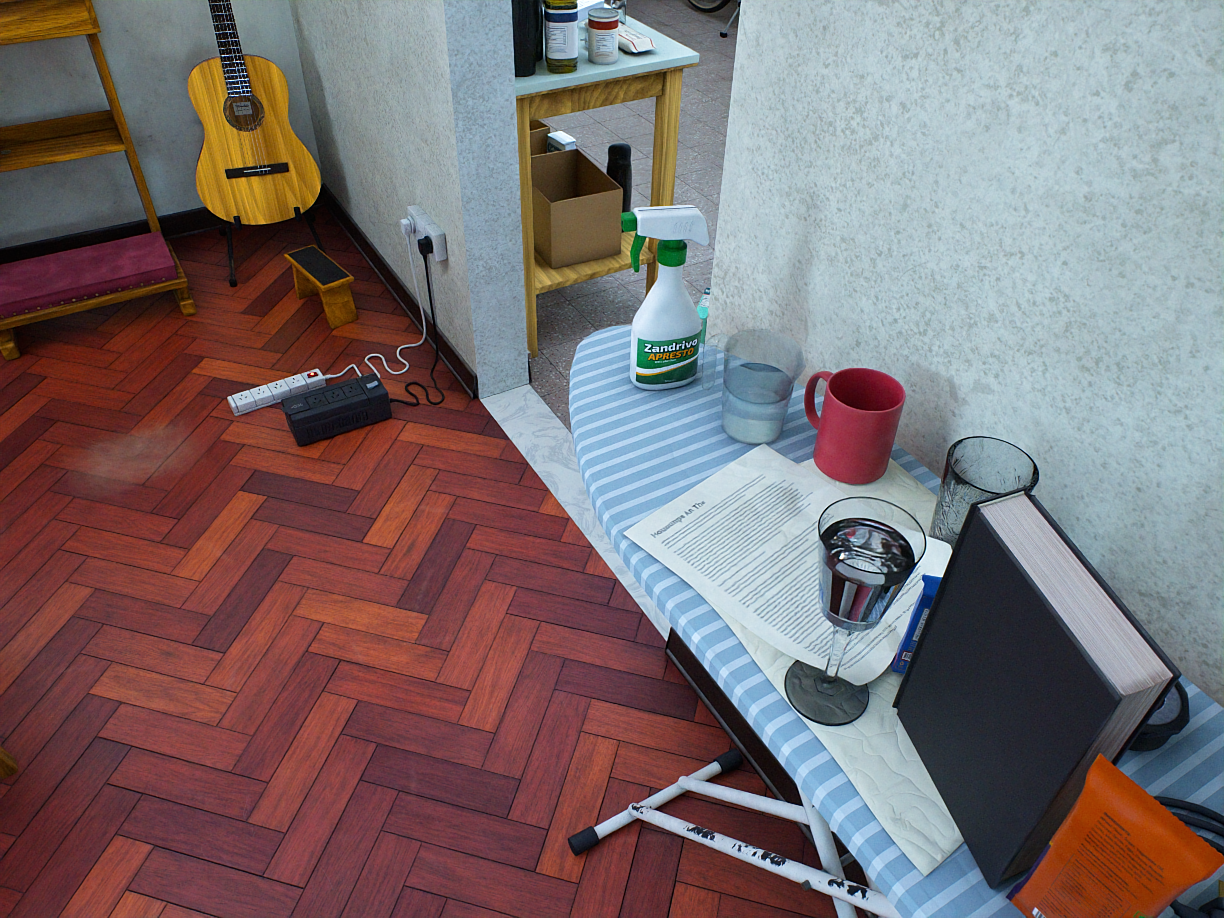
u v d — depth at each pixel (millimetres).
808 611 869
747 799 1422
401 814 1639
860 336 1105
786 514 965
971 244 919
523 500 2241
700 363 1167
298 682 1839
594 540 2147
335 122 2911
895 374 1074
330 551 2103
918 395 1053
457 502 2230
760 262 1229
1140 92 729
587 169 2736
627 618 1978
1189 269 740
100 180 2954
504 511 2211
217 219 3202
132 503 2203
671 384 1118
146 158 2985
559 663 1887
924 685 733
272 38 2967
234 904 1517
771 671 817
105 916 1498
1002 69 827
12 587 2003
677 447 1044
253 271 3008
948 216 933
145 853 1576
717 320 1366
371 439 2397
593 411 1089
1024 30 797
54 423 2416
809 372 1214
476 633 1939
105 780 1674
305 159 2890
